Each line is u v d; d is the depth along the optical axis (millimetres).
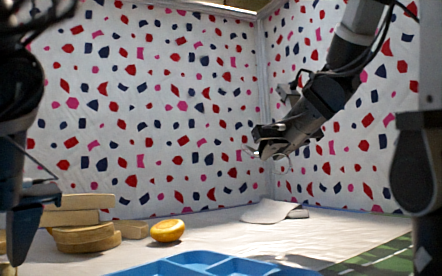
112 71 906
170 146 958
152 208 889
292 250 499
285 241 558
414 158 254
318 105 437
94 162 829
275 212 797
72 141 808
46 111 784
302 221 715
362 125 771
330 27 884
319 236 569
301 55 1000
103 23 916
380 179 713
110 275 358
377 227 581
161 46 1006
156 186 910
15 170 259
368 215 698
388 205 687
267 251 505
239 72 1148
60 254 495
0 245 456
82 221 519
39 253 491
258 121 1149
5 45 221
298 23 1018
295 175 1007
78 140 817
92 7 905
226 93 1102
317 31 934
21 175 272
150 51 983
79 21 876
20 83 239
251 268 401
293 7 1044
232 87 1119
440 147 243
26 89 246
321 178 897
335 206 840
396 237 497
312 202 926
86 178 809
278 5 1106
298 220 731
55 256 481
